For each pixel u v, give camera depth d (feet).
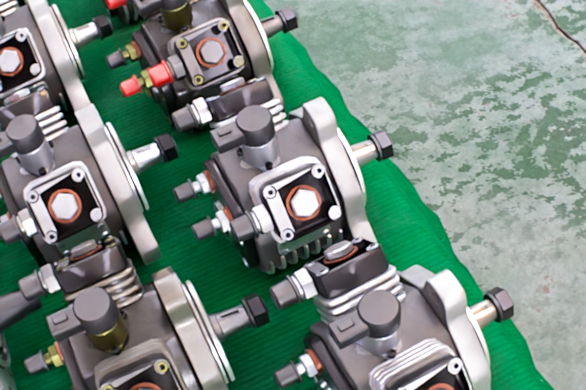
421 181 3.174
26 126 2.130
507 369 2.188
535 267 2.924
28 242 2.240
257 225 2.037
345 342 1.750
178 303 1.882
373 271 1.913
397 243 2.443
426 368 1.746
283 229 2.058
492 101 3.378
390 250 2.431
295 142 2.221
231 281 2.409
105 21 2.734
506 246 2.984
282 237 2.059
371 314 1.758
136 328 1.939
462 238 3.017
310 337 1.976
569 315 2.804
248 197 2.164
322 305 1.959
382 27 3.662
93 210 2.126
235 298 2.377
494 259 2.957
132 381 1.840
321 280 1.895
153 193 2.608
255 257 2.274
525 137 3.261
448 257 2.425
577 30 3.588
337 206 2.082
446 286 1.844
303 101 2.783
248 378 2.233
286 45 2.942
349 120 2.864
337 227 2.284
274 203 2.048
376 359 1.858
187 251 2.478
